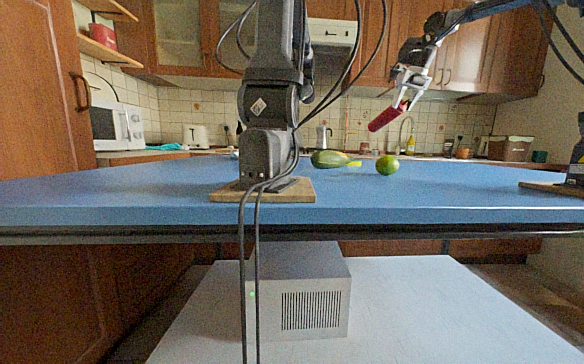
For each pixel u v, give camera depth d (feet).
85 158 2.084
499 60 4.767
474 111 6.013
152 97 5.246
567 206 0.902
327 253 2.610
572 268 4.291
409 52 1.815
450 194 1.056
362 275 3.400
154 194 0.851
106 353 2.575
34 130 1.684
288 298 2.119
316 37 4.055
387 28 4.512
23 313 1.646
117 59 3.799
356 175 1.616
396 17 4.464
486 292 3.101
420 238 0.874
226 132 5.622
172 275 3.575
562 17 4.570
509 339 2.339
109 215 0.697
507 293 4.058
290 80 0.842
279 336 2.197
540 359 2.125
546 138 4.809
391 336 2.323
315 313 2.186
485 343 2.280
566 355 2.178
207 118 5.598
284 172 0.839
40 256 1.745
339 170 1.898
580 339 3.110
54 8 1.793
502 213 0.853
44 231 0.738
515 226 0.911
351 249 4.531
